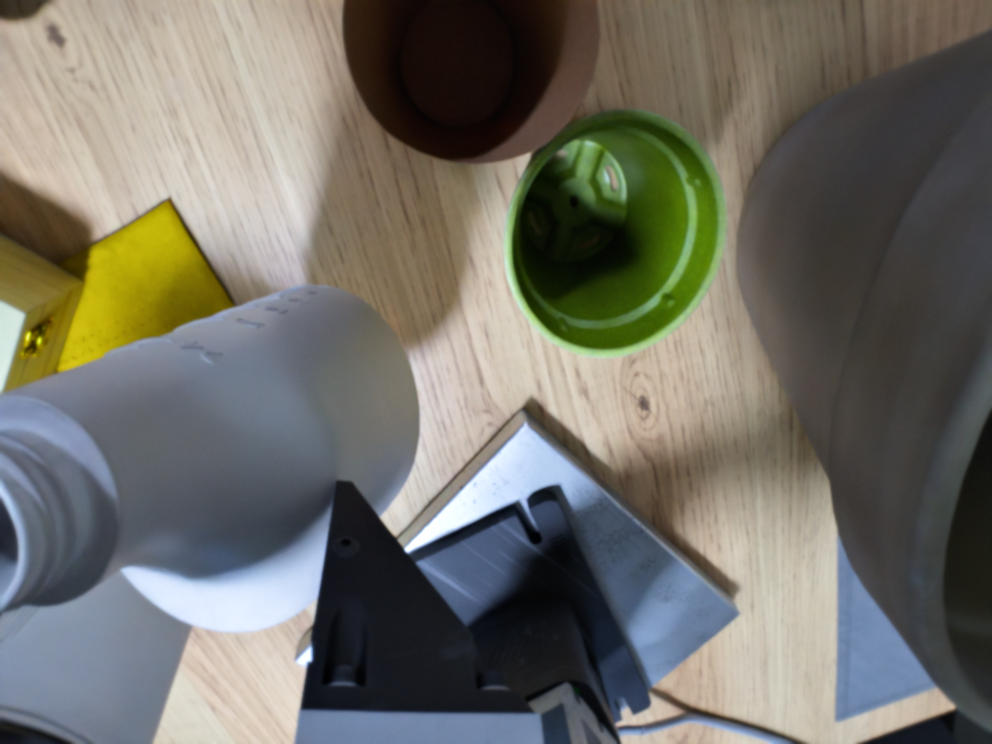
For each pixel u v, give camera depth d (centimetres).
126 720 21.5
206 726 44.2
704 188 23.9
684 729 50.3
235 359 14.3
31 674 19.8
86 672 21.0
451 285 32.5
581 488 36.7
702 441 38.4
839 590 45.4
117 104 27.2
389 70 24.7
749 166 31.6
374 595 12.1
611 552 39.0
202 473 12.2
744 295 31.9
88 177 28.3
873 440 15.8
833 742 53.8
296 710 44.4
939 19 29.5
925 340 14.0
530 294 25.8
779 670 48.6
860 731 53.6
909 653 49.6
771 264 26.0
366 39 20.1
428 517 36.9
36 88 26.5
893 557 15.7
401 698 10.1
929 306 14.0
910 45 29.9
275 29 26.8
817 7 28.7
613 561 39.4
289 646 41.7
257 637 41.1
